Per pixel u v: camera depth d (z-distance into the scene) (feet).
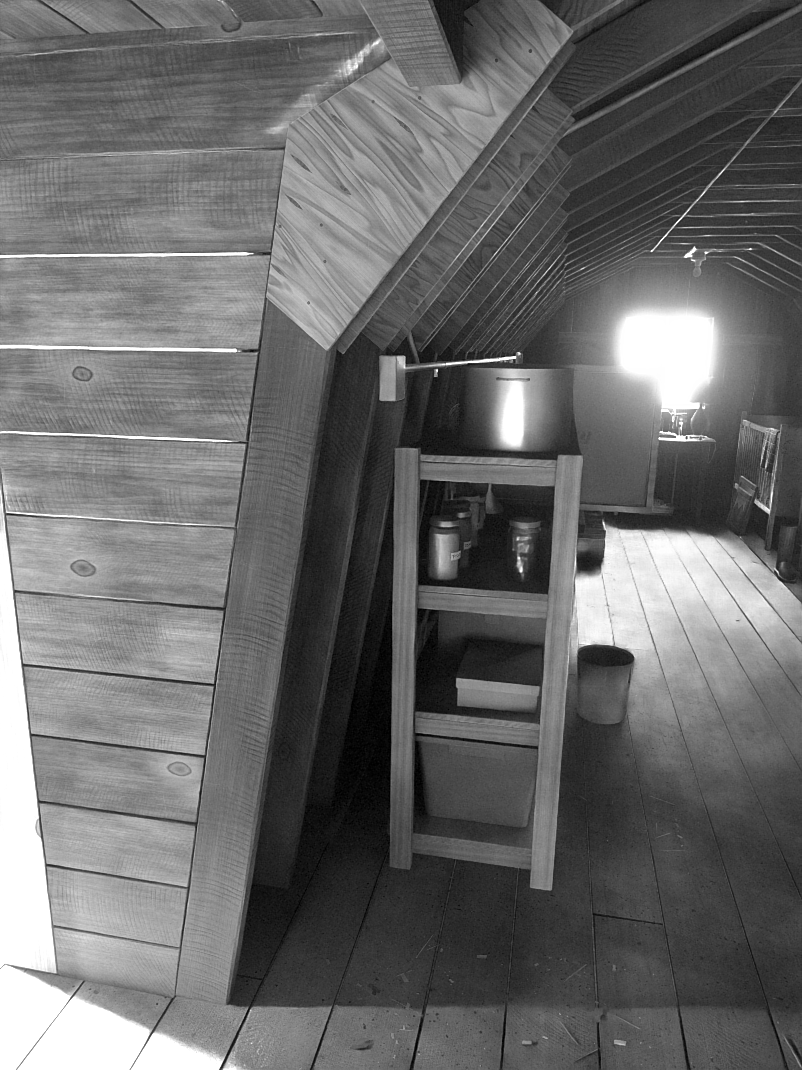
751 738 10.042
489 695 7.143
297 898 6.991
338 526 6.148
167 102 4.330
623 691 10.267
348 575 7.674
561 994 5.988
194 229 4.470
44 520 5.140
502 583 6.888
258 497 4.788
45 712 5.517
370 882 7.215
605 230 12.519
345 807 8.370
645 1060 5.439
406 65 3.717
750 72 7.112
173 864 5.609
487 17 3.874
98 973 6.015
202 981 5.818
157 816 5.535
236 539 4.887
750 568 18.062
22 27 4.226
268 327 4.519
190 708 5.259
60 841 5.774
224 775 5.333
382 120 4.088
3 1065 5.329
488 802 7.496
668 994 6.003
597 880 7.287
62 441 4.972
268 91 4.207
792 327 23.238
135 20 4.112
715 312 23.246
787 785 8.955
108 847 5.694
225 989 5.791
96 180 4.519
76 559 5.162
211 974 5.784
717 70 6.027
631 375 9.997
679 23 4.876
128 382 4.782
